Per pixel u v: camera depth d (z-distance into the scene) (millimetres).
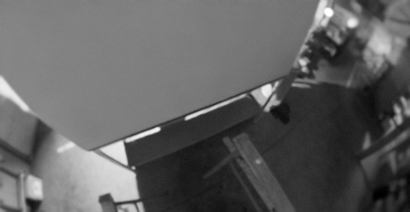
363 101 2065
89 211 991
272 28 553
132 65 423
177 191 1265
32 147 1274
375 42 2621
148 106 610
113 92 462
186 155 1509
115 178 1294
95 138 592
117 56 371
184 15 369
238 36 520
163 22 360
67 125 440
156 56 441
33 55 193
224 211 1133
